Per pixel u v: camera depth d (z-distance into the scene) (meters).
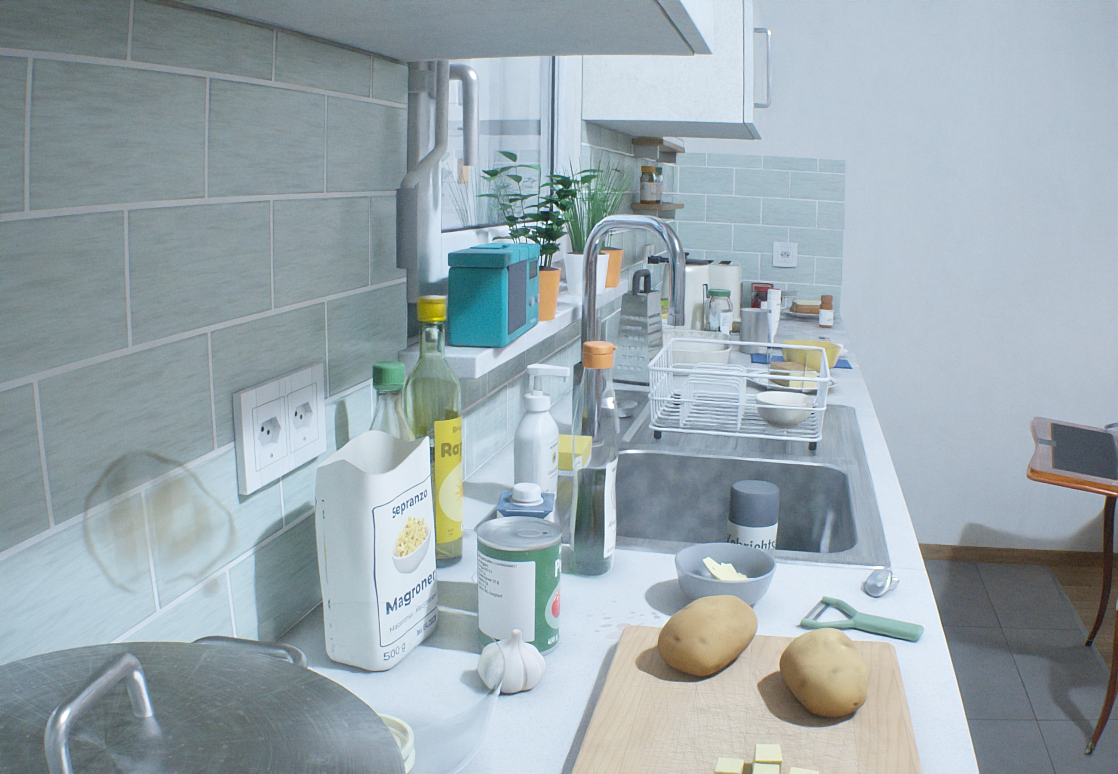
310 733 0.372
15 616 0.501
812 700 0.661
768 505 1.341
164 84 0.612
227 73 0.689
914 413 3.261
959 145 3.023
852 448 1.508
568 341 1.891
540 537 0.827
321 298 0.888
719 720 0.677
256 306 0.773
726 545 0.976
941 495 3.291
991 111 2.963
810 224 3.223
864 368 3.279
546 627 0.823
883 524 1.158
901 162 3.094
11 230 0.484
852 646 0.695
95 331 0.572
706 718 0.681
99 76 0.542
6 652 0.491
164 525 0.661
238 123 0.715
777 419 1.540
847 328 3.267
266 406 0.783
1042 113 2.910
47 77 0.493
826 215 3.202
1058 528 3.187
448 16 0.731
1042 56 2.863
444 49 0.918
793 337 2.571
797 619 0.896
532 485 0.907
